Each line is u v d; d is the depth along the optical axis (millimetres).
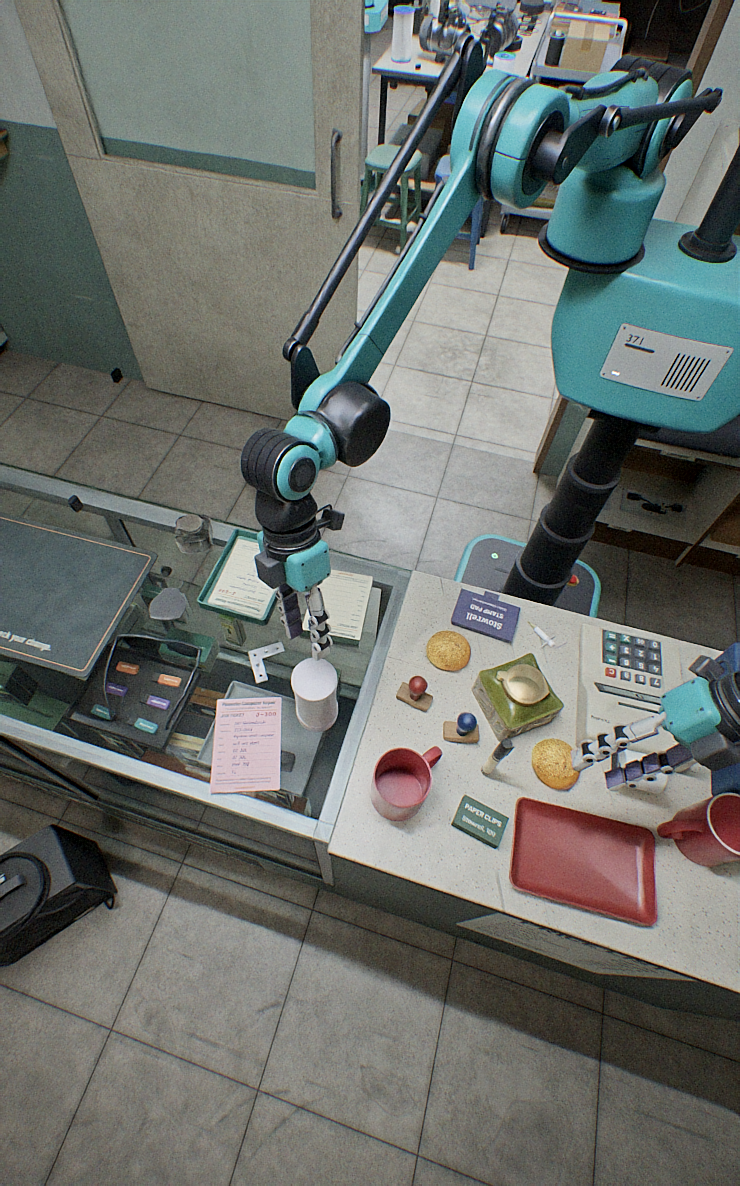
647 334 928
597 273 878
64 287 2435
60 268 2362
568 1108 1366
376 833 825
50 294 2489
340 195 1770
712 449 1808
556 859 808
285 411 2572
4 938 1258
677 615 2113
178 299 2256
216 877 1615
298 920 1563
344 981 1492
